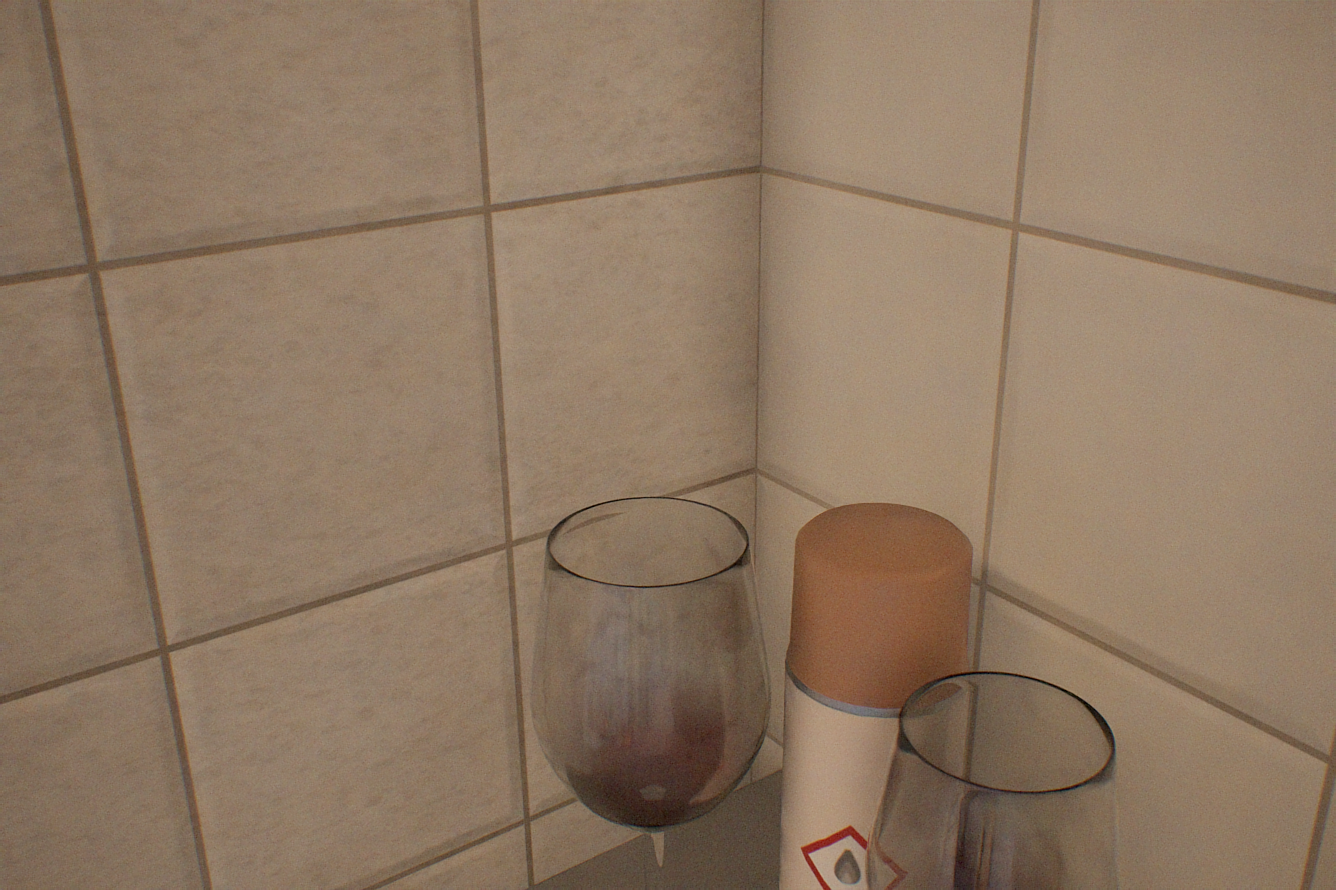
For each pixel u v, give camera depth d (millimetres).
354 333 503
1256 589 432
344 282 494
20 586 458
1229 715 452
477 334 534
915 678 400
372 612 546
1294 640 425
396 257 503
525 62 510
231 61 445
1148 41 419
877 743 406
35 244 427
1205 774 467
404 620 557
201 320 467
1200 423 435
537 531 583
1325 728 423
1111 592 483
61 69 416
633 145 550
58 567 464
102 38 420
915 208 520
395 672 562
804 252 582
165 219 449
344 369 505
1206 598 449
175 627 497
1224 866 469
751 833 607
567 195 539
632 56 537
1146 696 481
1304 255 392
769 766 703
